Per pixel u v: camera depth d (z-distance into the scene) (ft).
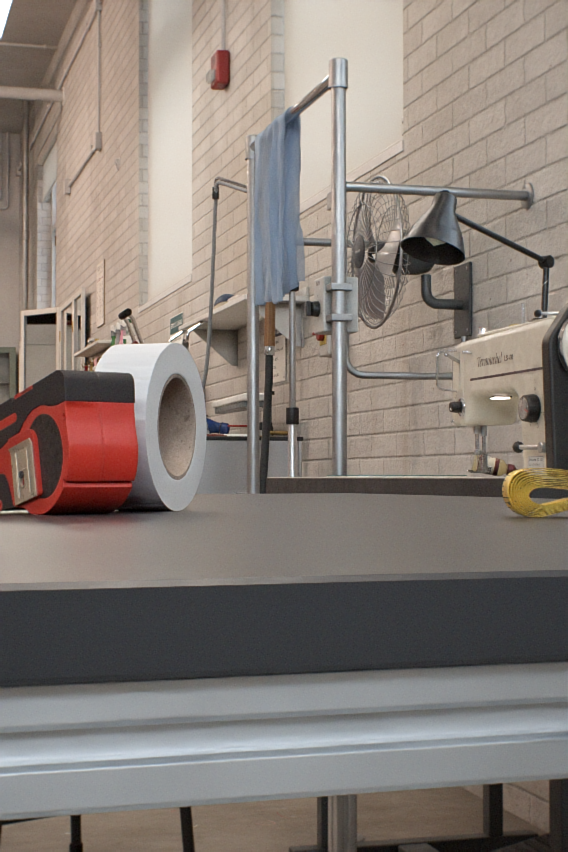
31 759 1.097
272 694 1.134
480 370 8.037
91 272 32.456
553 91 10.427
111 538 1.803
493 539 1.754
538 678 1.206
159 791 1.104
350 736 1.177
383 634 1.129
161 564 1.266
